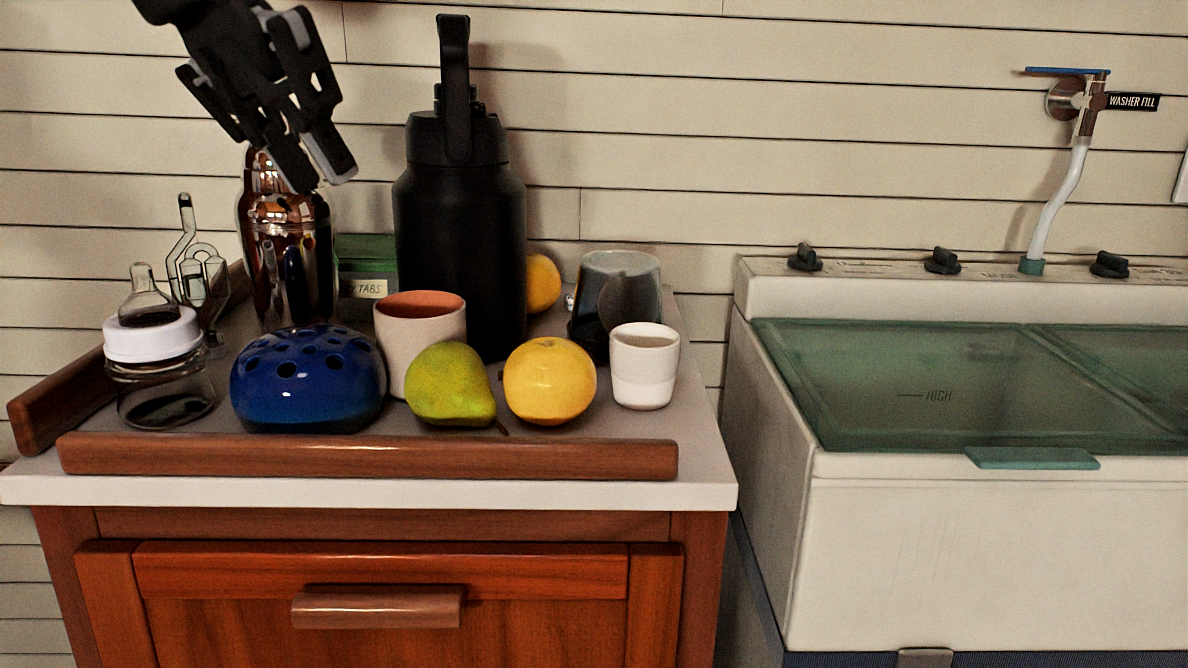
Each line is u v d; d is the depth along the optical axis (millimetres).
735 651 895
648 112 913
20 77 868
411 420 612
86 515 553
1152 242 1003
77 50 861
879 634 674
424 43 874
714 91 908
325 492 529
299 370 551
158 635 576
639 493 540
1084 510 635
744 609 852
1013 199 974
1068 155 956
